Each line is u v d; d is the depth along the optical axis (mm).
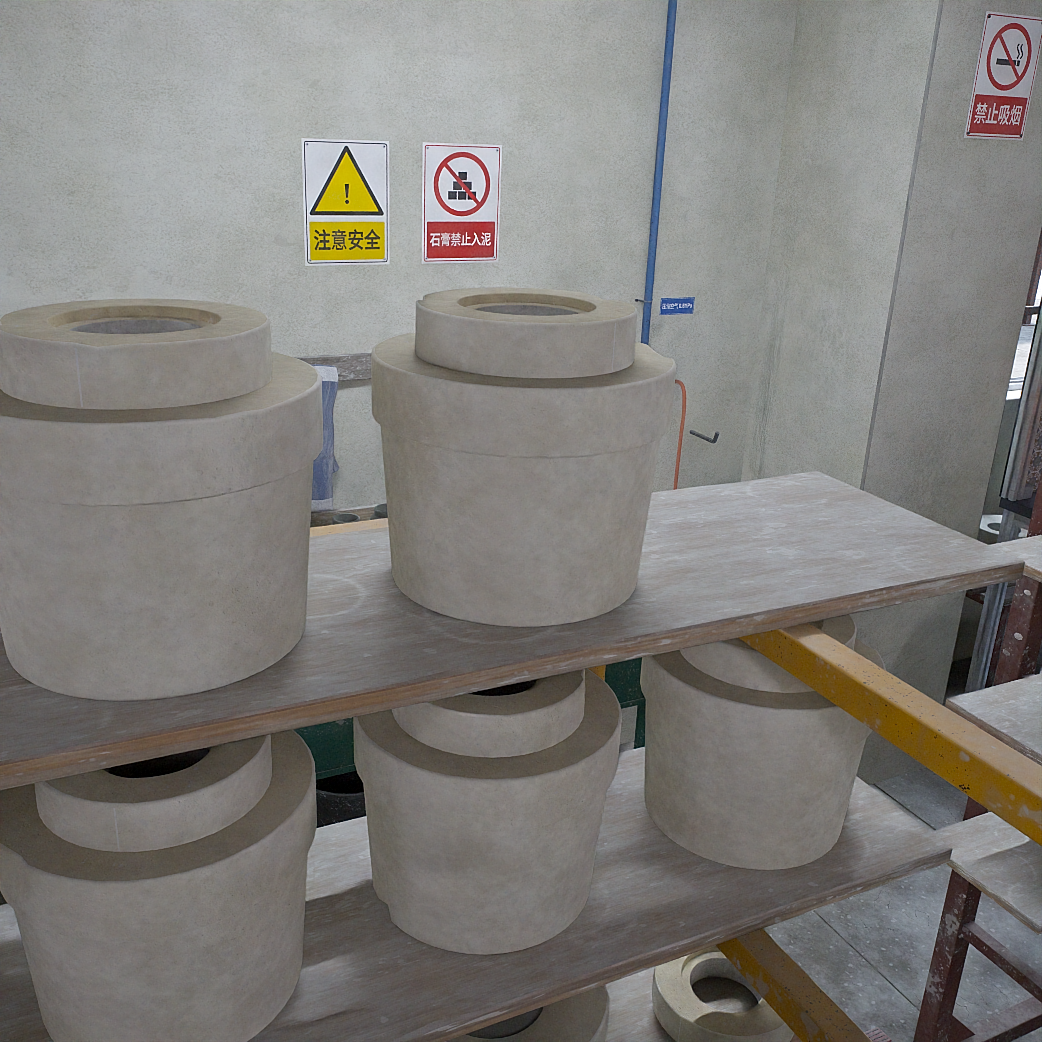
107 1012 588
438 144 2419
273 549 540
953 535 799
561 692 689
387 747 678
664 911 756
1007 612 3212
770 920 766
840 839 842
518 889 689
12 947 698
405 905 713
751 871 801
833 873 803
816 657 641
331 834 822
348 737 2000
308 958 700
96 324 558
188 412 487
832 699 633
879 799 895
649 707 830
